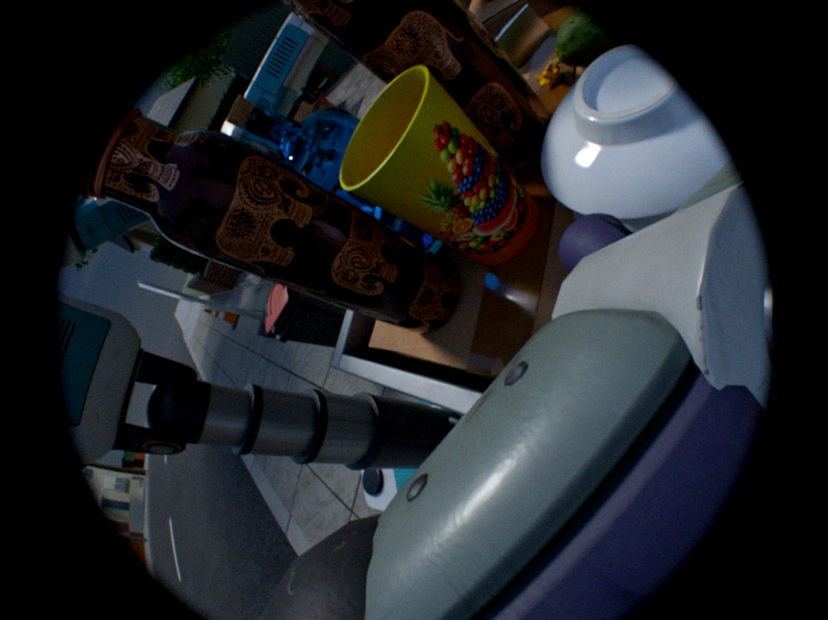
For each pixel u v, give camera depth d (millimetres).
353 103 3336
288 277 190
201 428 442
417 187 167
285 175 169
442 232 205
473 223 198
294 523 1770
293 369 2379
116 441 373
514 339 216
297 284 198
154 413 410
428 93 143
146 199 141
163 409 411
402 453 662
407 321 250
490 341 231
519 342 213
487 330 235
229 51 4705
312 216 176
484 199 187
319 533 1561
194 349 7873
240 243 163
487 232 207
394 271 216
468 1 471
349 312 384
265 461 2326
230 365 4046
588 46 198
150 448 399
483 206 190
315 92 5383
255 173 156
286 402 537
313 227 178
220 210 149
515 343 215
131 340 409
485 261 242
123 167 126
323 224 181
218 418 458
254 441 486
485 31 175
